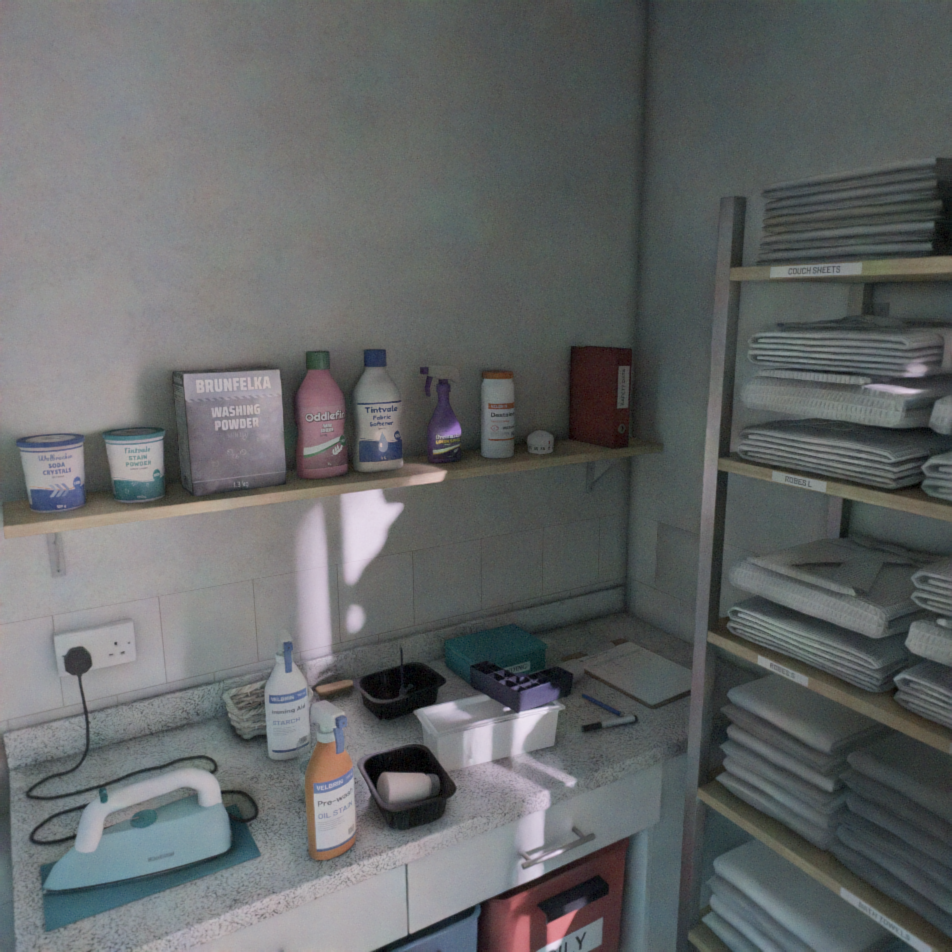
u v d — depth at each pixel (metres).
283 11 1.585
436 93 1.782
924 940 1.212
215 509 1.496
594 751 1.621
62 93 1.420
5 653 1.538
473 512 2.039
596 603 2.294
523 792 1.486
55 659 1.587
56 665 1.590
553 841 1.539
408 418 1.894
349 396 1.807
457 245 1.877
